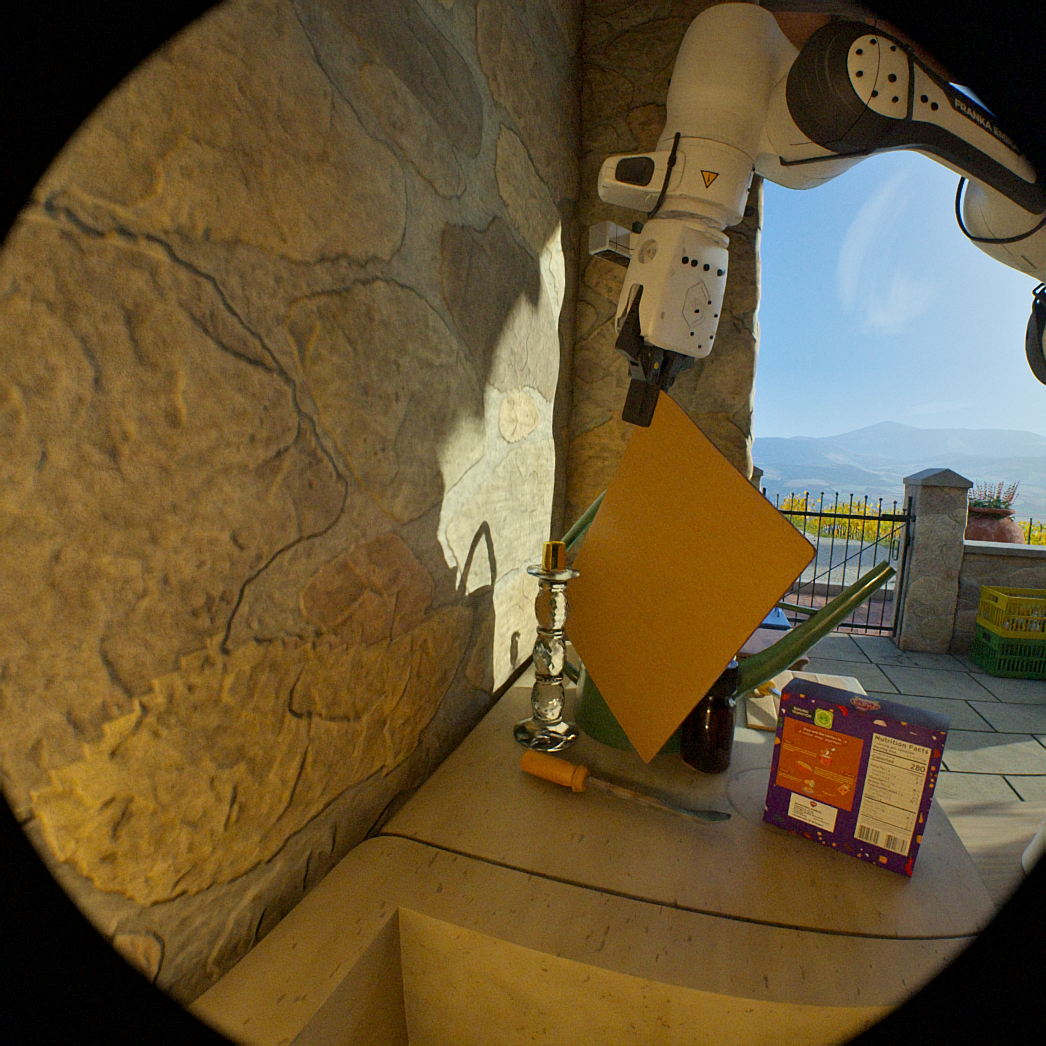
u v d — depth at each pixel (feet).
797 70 1.060
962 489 10.419
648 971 0.965
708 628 1.423
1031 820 2.033
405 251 1.487
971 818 2.147
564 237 3.029
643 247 1.425
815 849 1.344
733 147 1.278
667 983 0.937
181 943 0.855
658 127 3.027
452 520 1.874
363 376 1.306
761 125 1.313
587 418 3.348
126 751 0.749
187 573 0.876
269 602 1.096
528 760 1.680
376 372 1.359
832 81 1.006
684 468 1.492
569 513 3.440
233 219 0.888
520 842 1.380
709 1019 0.915
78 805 0.667
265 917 1.061
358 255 1.256
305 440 1.137
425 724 1.760
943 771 6.255
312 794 1.203
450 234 1.691
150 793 0.789
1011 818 2.088
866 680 9.368
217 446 0.914
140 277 0.741
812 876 1.241
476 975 1.072
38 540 0.636
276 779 1.083
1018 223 1.224
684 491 1.492
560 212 2.916
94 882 0.686
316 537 1.216
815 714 1.372
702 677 1.446
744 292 2.991
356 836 1.406
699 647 1.453
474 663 2.153
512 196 2.152
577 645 1.982
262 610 1.076
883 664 10.215
